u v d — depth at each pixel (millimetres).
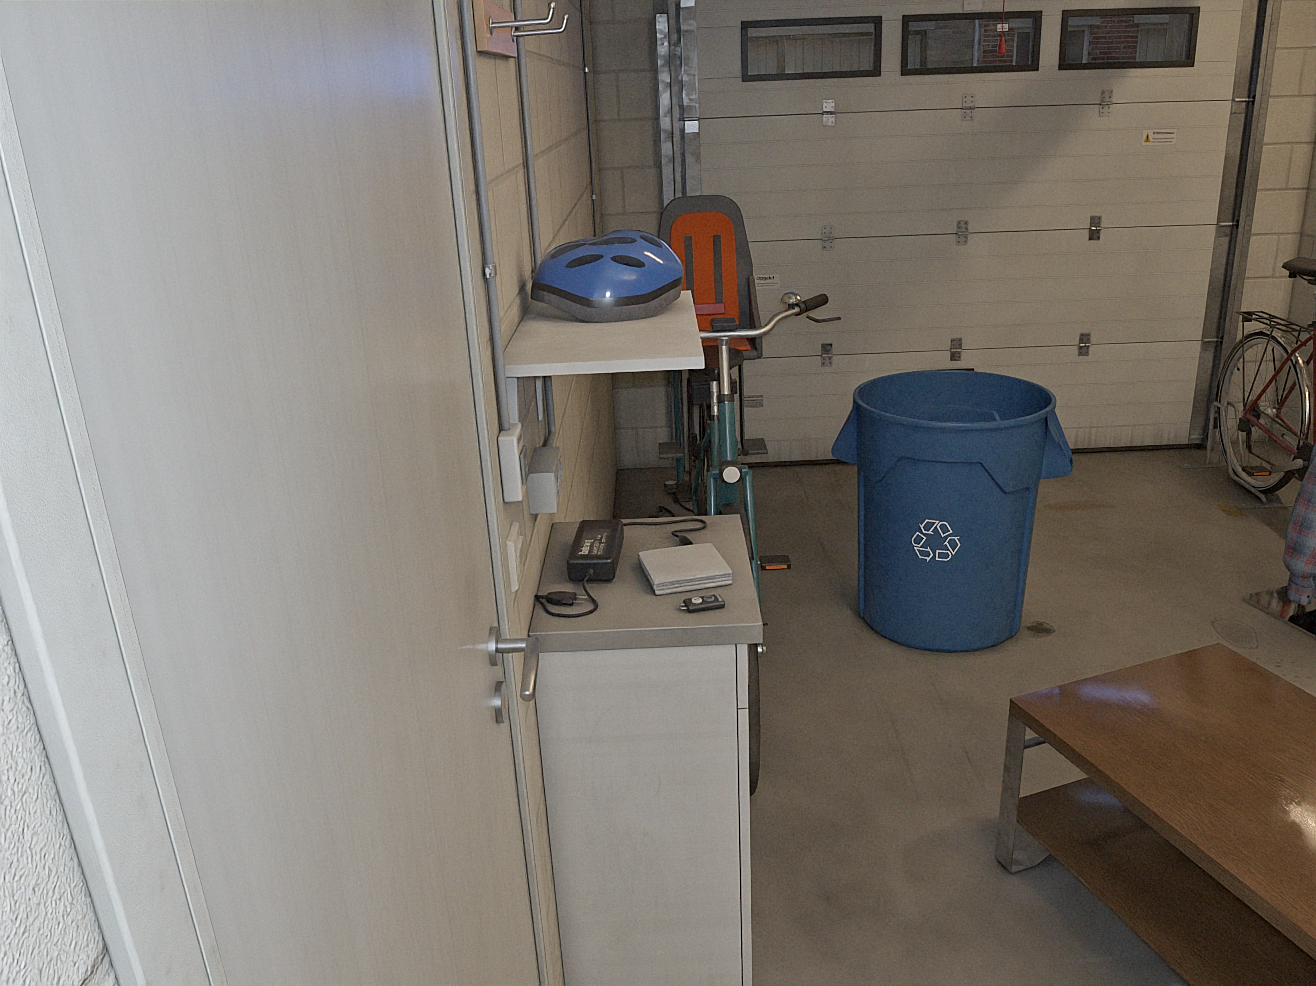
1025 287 4828
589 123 3919
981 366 4957
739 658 1783
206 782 534
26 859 381
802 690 3239
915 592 3359
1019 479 3194
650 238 1819
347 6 845
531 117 2130
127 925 427
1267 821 1909
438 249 1168
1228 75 4507
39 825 390
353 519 810
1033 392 3444
